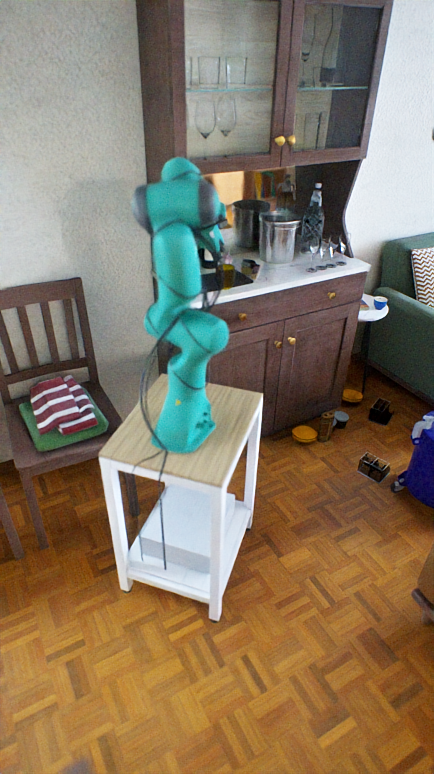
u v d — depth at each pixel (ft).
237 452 4.728
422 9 7.056
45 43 5.147
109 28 5.351
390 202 8.669
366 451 8.145
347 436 8.460
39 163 5.690
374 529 6.805
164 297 4.110
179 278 3.931
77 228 6.275
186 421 4.688
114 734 4.726
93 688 5.065
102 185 6.155
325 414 8.098
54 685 5.085
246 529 6.738
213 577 5.167
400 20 6.977
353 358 10.380
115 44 5.454
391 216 8.855
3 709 4.895
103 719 4.831
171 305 4.126
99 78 5.546
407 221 9.120
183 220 3.878
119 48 5.492
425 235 9.108
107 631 5.566
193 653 5.372
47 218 6.039
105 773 4.469
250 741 4.690
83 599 5.888
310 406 8.352
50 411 6.055
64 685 5.086
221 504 4.495
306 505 7.154
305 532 6.750
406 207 8.922
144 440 4.841
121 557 5.544
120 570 5.704
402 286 9.011
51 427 5.856
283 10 5.245
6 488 7.369
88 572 6.194
